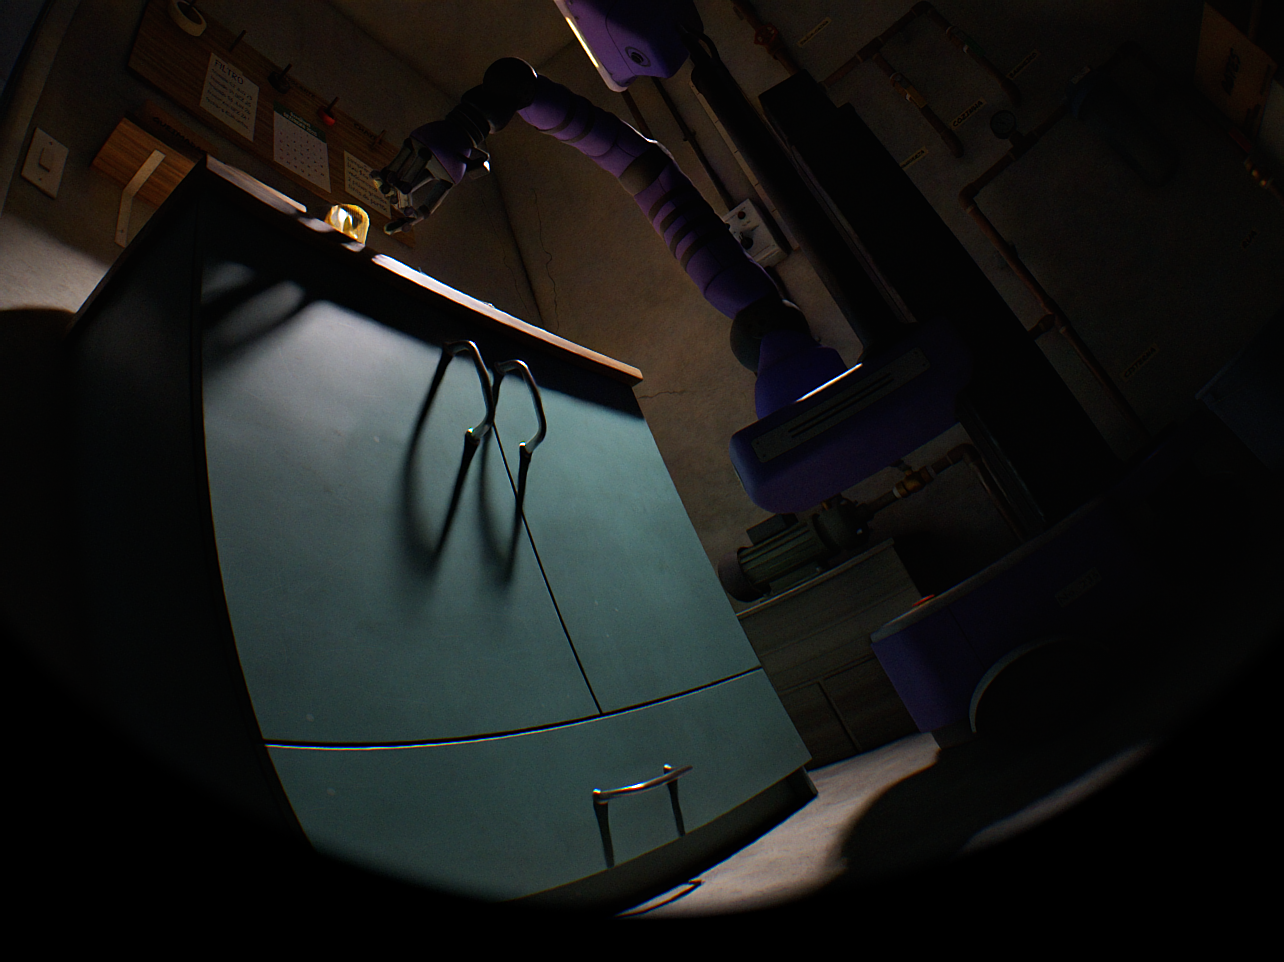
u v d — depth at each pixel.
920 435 0.852
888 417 0.724
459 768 0.339
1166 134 1.376
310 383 0.605
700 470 1.563
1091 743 0.273
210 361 0.514
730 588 1.154
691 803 0.436
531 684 0.490
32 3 2.086
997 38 1.780
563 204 2.292
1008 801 0.246
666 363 1.789
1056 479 0.653
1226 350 1.038
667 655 0.665
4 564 0.368
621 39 1.274
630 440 1.040
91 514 0.486
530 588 0.614
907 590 0.929
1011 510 1.016
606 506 0.849
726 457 1.552
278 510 0.455
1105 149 1.456
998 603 0.522
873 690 0.825
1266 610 0.264
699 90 1.194
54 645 0.335
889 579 0.959
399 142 2.098
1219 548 0.509
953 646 0.506
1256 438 0.748
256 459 0.479
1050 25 1.706
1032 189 1.518
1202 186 1.260
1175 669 0.310
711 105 1.145
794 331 0.967
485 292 1.926
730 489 1.496
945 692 0.467
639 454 1.027
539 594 0.616
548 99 1.055
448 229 1.999
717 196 2.003
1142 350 1.165
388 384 0.703
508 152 2.568
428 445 0.680
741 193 1.966
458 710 0.403
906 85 1.762
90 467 0.532
